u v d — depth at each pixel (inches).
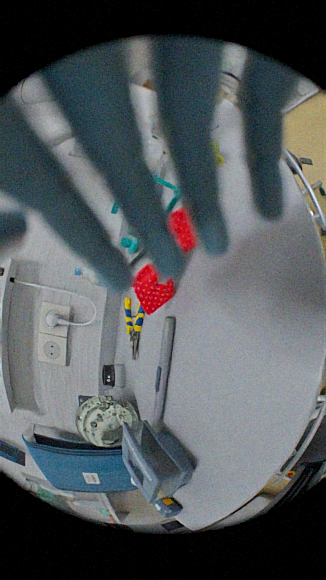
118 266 2.05
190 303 6.08
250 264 3.97
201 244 2.18
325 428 6.27
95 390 13.99
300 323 2.43
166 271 2.39
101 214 17.49
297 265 2.71
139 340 10.01
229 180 5.14
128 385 10.45
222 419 3.27
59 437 9.51
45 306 12.81
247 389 3.06
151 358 8.00
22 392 9.22
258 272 3.69
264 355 3.01
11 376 9.03
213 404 3.78
